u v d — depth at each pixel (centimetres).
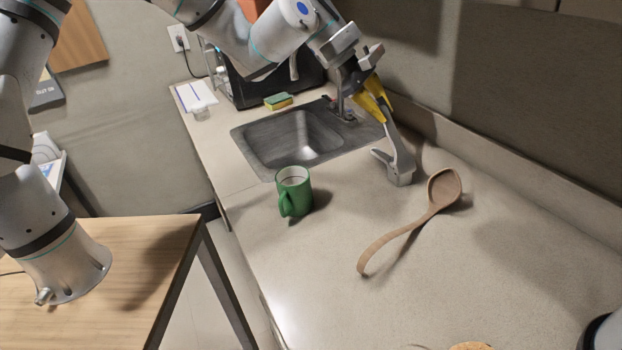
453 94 85.4
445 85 86.7
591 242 63.4
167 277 69.2
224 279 96.1
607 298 54.5
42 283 65.5
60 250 63.8
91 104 156.4
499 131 76.9
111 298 66.8
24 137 49.6
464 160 88.1
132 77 158.3
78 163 166.8
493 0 33.9
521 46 65.1
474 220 71.8
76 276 67.3
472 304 57.1
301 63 130.5
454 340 52.9
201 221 84.0
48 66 141.7
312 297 62.5
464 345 49.4
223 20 68.1
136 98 163.6
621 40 50.4
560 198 67.4
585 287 56.5
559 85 61.3
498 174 79.7
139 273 71.0
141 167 181.9
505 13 65.5
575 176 64.6
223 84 135.4
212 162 104.4
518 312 54.9
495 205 74.4
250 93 127.6
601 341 44.7
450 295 59.0
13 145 48.6
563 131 63.6
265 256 71.8
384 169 90.0
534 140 69.8
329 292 62.9
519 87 68.6
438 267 63.9
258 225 79.6
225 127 121.9
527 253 63.5
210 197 210.6
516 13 63.6
